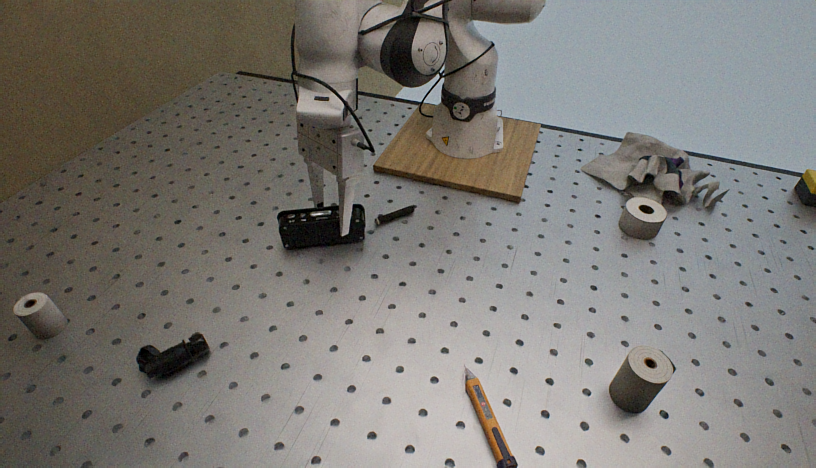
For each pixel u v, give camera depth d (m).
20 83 0.954
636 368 0.541
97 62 1.114
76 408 0.560
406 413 0.573
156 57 1.278
